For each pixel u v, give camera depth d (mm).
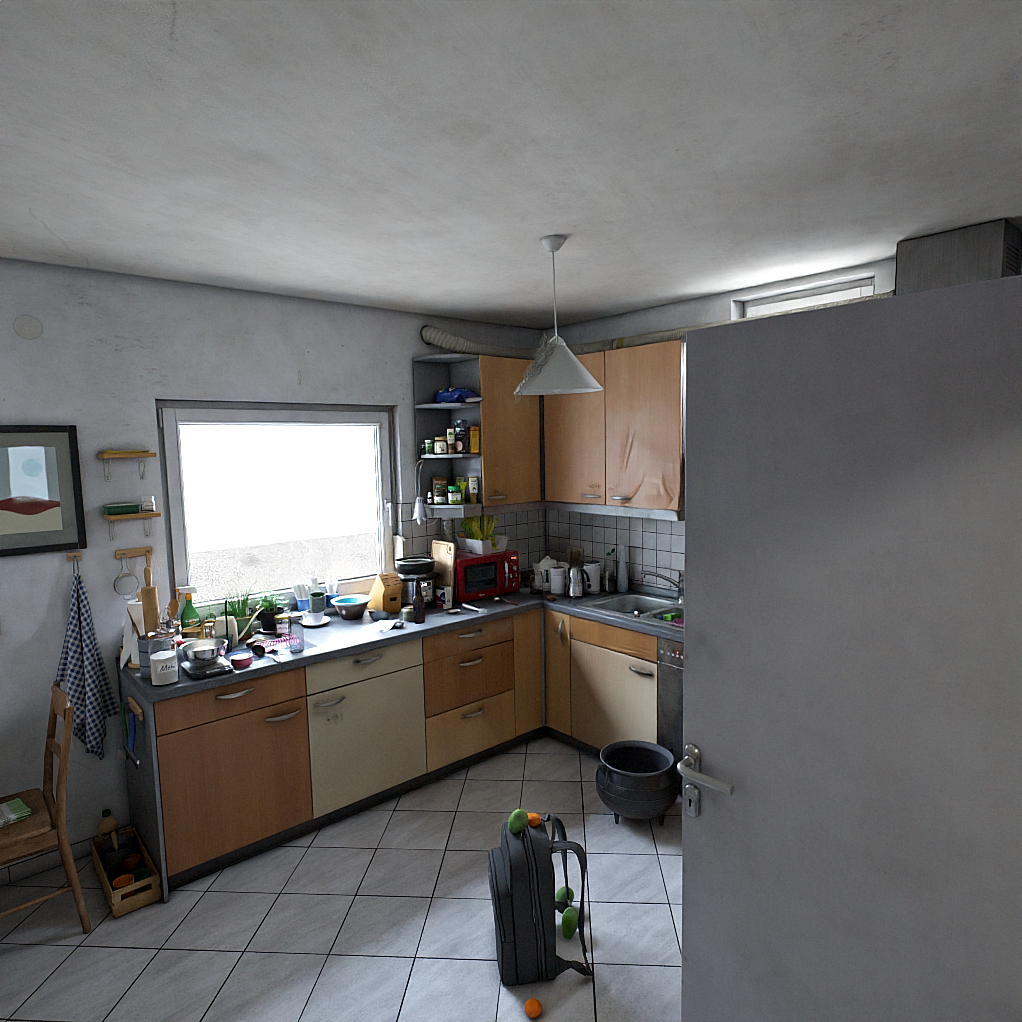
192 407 3147
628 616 3437
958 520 1026
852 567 1152
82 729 2877
